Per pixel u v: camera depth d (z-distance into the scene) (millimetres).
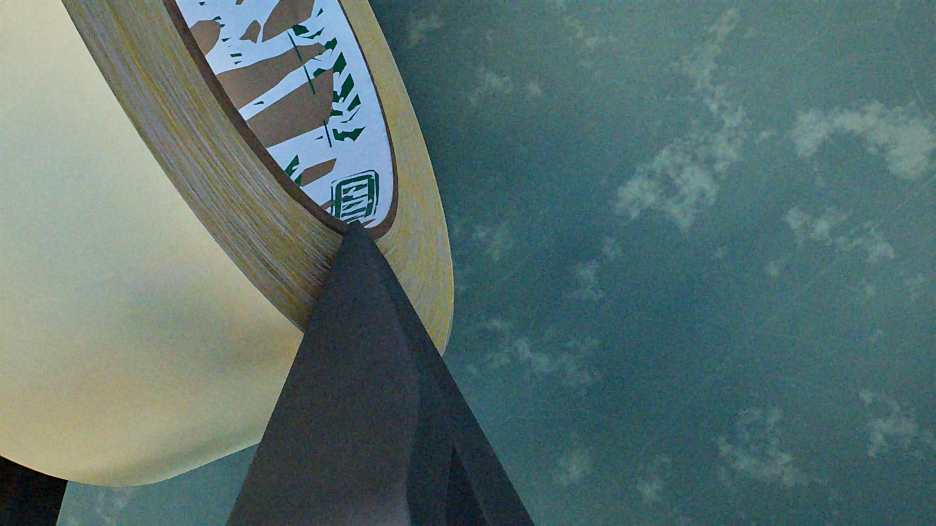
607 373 242
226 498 266
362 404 112
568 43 237
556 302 243
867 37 223
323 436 109
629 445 242
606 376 242
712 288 235
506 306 246
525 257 244
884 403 229
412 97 246
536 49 239
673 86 233
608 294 240
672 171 234
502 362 247
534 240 243
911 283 226
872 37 223
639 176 236
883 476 231
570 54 237
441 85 244
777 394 234
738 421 236
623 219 238
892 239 226
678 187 234
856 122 225
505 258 245
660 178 235
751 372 235
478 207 245
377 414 109
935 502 229
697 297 236
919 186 224
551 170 240
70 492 276
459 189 246
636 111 235
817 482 234
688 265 236
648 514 243
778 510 236
